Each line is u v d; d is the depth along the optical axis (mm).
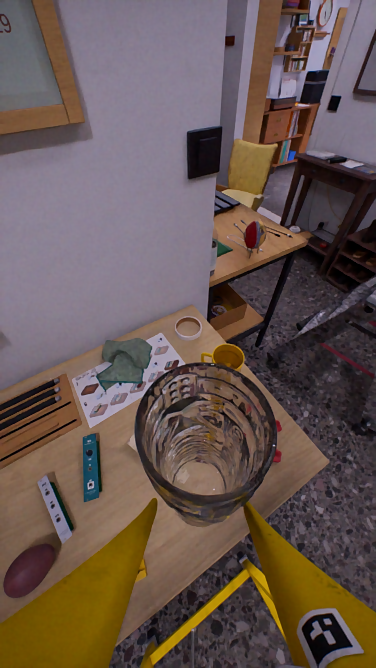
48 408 588
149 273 650
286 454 516
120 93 369
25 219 417
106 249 537
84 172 416
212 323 1371
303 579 77
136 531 107
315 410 1416
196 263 720
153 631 861
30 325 566
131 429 560
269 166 2268
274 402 592
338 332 1109
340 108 1752
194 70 397
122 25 321
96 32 314
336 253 2110
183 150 477
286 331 1808
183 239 632
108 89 359
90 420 576
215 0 351
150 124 418
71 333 650
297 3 2679
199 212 600
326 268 2291
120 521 451
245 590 953
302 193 2214
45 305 552
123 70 353
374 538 1040
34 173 381
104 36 320
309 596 70
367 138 1691
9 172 364
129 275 620
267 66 2432
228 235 1107
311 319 1513
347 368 1590
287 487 478
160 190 509
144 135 425
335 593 71
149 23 333
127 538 101
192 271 735
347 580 960
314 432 1337
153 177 483
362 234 1842
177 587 392
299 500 1139
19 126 322
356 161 1778
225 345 603
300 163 1934
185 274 727
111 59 338
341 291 2076
